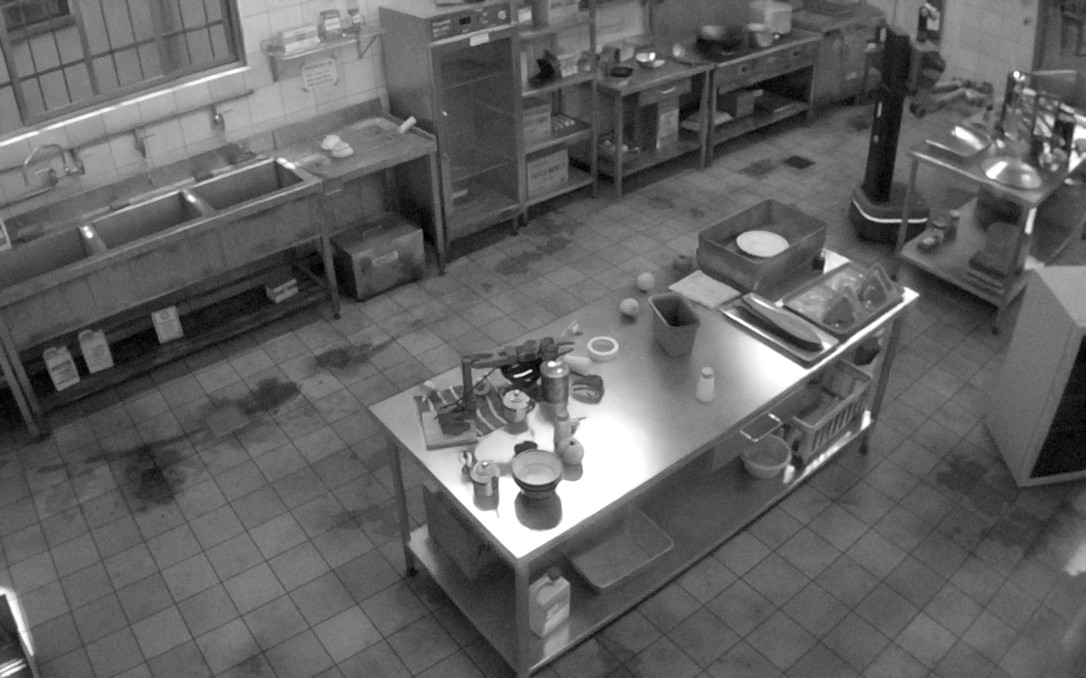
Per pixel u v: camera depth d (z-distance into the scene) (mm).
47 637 3034
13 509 3663
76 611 3144
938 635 2603
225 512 3569
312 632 3006
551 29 4914
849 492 3268
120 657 2948
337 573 3237
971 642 2537
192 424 4094
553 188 5542
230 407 4184
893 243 4881
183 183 4480
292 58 4620
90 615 3125
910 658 2553
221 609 3124
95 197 4284
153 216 4372
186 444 3970
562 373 2646
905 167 5767
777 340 2857
